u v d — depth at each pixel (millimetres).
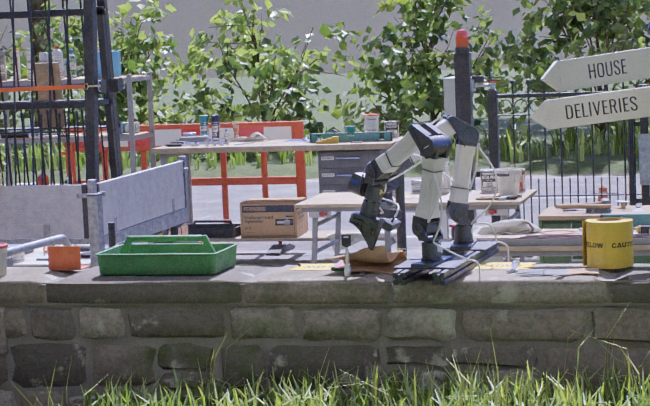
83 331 6078
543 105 6212
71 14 10879
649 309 5620
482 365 5771
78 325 6097
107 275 6148
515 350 5724
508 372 5732
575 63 5968
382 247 5925
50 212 10268
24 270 6378
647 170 11751
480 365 5772
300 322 5904
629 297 5612
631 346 5646
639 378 5389
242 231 13291
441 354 5784
